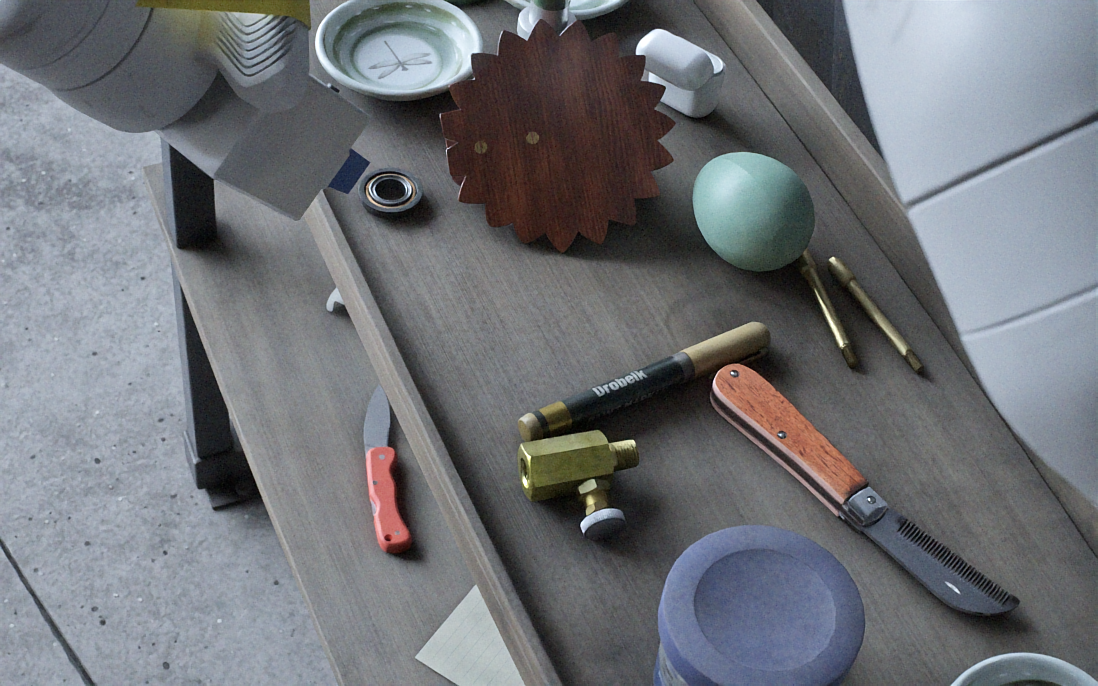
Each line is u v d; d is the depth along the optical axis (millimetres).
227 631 1682
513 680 1250
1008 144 318
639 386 806
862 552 769
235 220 1545
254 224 1544
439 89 924
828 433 815
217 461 1762
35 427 1830
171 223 1510
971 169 326
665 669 682
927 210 344
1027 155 317
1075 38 310
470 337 836
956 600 744
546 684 699
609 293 864
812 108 938
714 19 1021
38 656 1636
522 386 818
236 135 666
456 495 760
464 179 879
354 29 971
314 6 1001
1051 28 312
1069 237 315
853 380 840
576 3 1011
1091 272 314
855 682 721
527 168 878
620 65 878
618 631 730
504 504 770
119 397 1870
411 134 931
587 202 877
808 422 800
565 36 879
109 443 1826
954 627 744
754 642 656
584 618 733
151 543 1744
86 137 2150
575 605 737
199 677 1643
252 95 629
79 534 1741
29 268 1988
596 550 758
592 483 758
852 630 663
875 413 826
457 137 879
